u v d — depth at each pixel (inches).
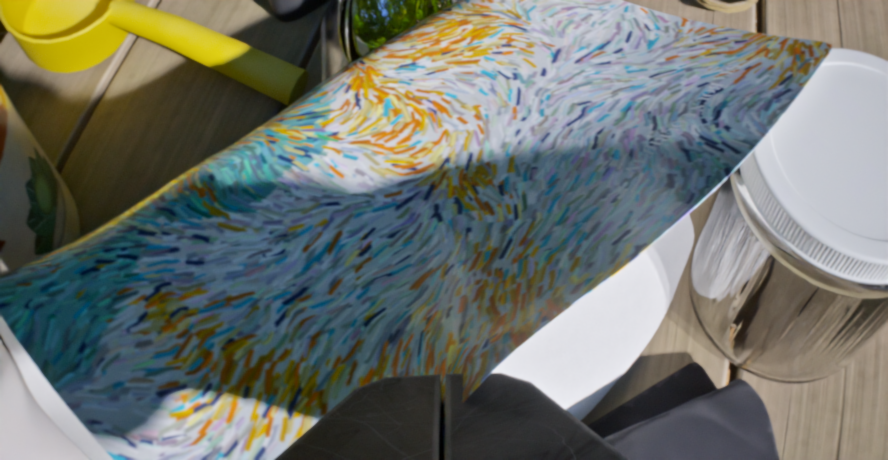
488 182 7.98
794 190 7.33
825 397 9.86
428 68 9.39
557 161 7.87
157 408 6.70
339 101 9.16
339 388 6.88
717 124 7.50
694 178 6.79
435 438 4.58
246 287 7.62
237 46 12.76
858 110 7.76
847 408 9.74
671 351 10.51
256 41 14.14
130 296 7.24
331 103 9.16
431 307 6.86
